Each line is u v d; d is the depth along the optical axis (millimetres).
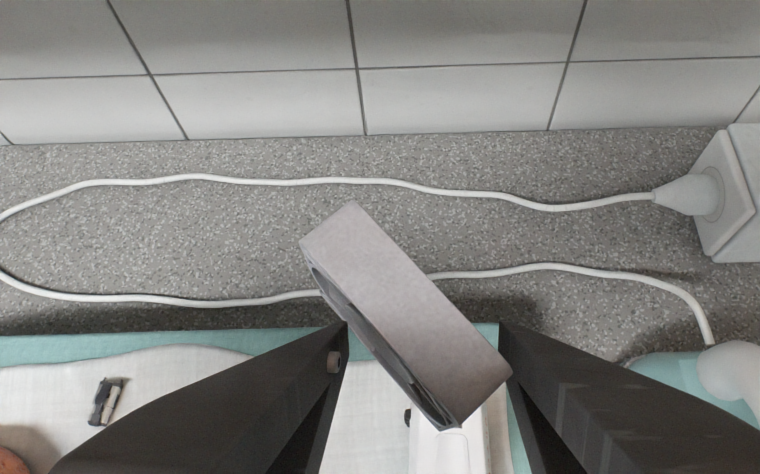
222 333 451
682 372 420
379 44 536
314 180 602
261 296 547
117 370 437
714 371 397
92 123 634
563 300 534
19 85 582
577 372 101
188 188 611
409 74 571
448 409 111
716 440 74
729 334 512
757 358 370
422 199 593
